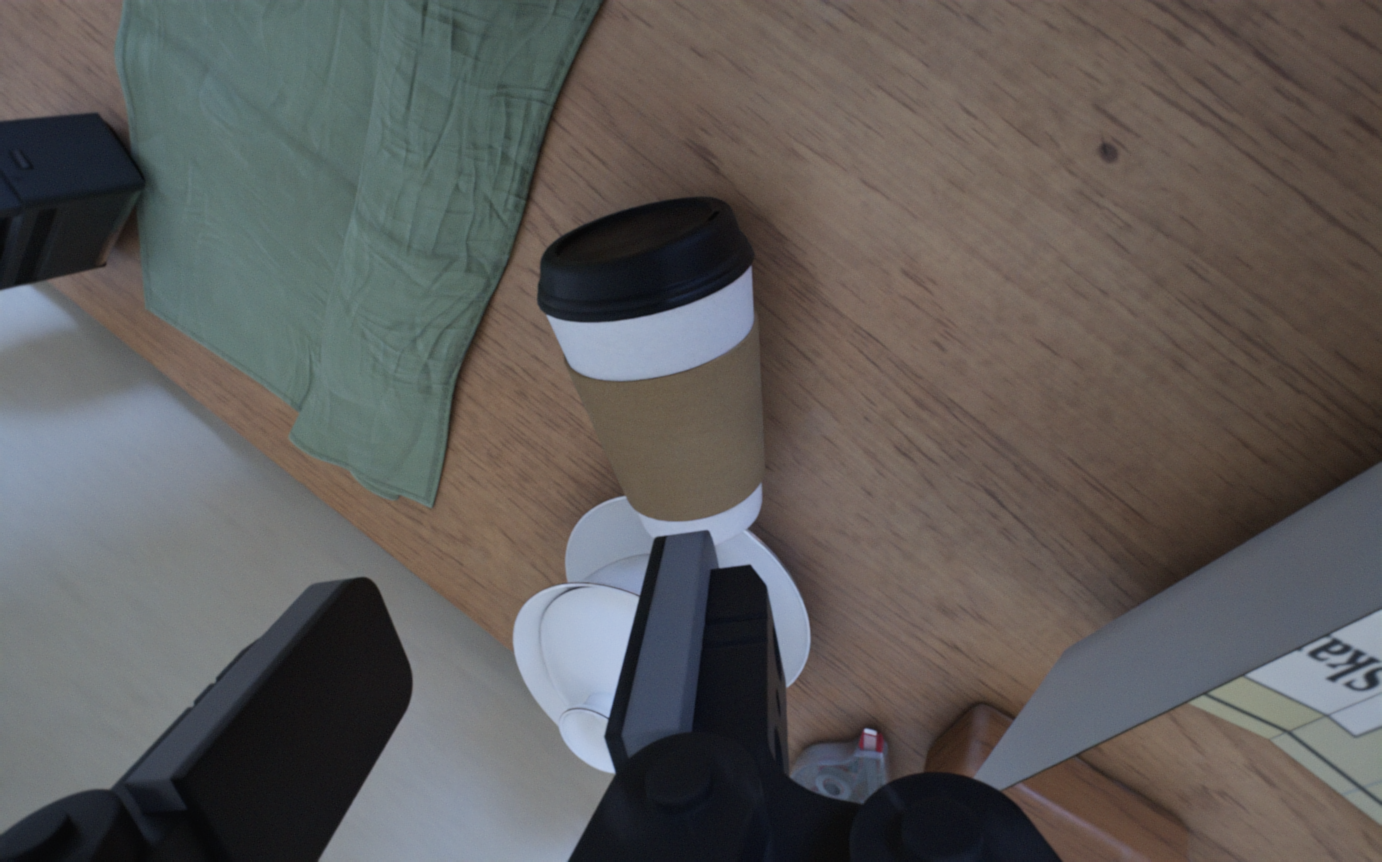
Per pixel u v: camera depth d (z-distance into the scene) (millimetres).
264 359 384
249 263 356
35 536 370
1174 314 217
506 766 410
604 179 266
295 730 90
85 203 327
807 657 311
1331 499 186
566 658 283
